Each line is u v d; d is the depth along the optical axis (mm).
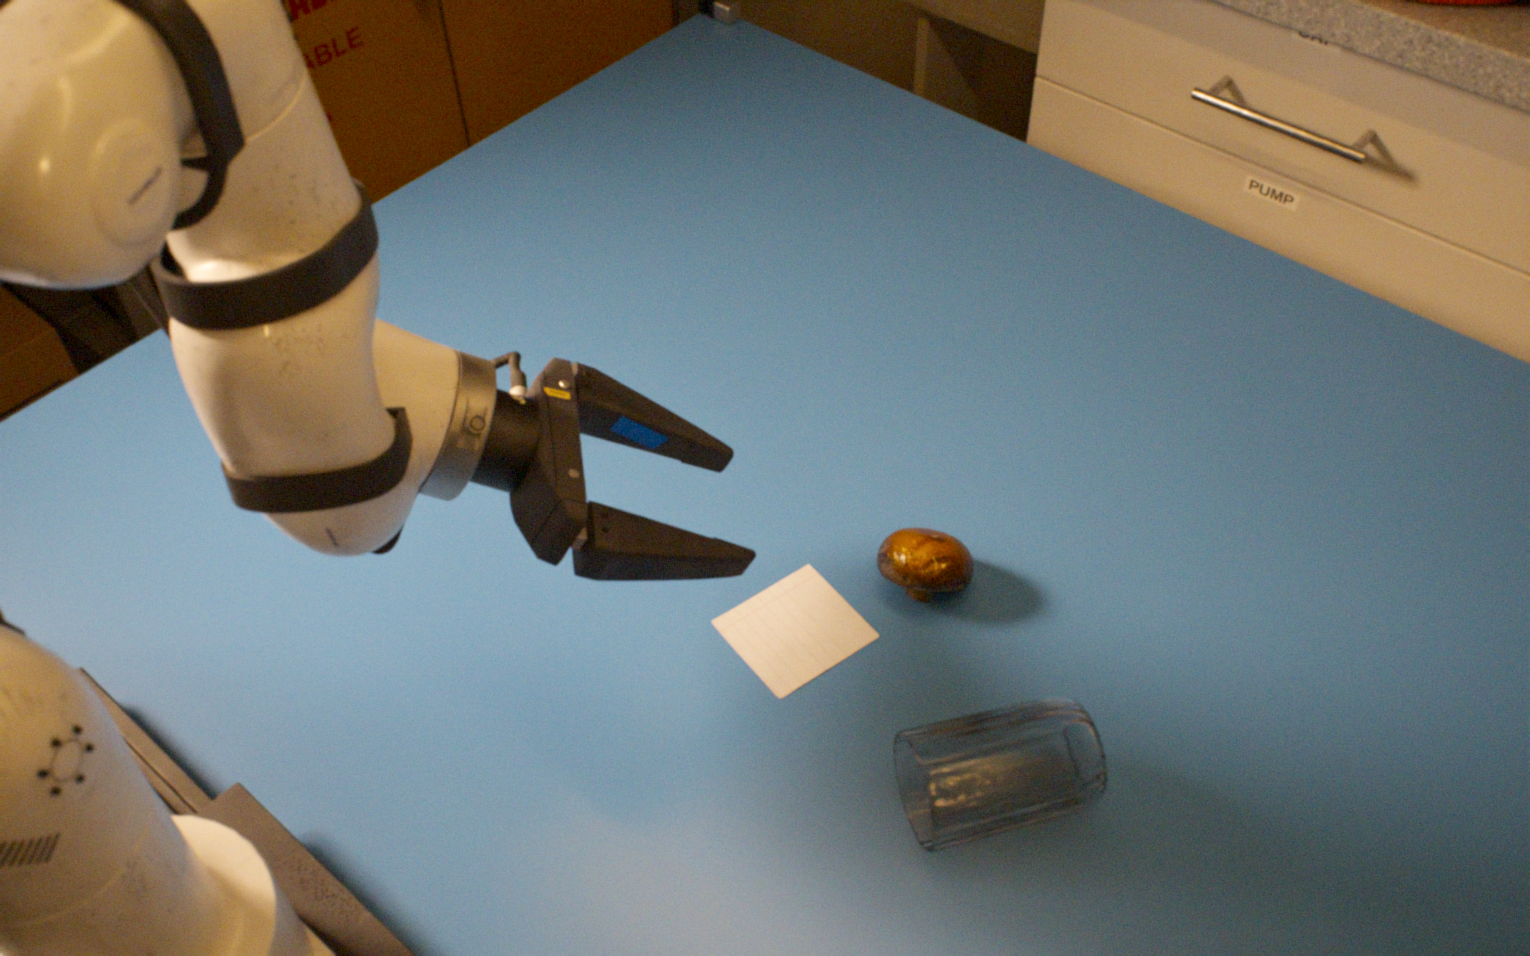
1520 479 940
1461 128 1087
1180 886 752
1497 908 740
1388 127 1126
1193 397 999
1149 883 754
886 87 1272
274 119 543
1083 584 889
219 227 563
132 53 470
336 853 777
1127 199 1154
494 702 841
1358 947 728
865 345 1043
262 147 543
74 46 459
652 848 774
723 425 991
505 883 762
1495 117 1065
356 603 893
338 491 628
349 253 594
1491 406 986
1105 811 783
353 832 785
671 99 1267
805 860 767
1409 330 1040
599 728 827
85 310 2236
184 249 582
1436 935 731
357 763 815
